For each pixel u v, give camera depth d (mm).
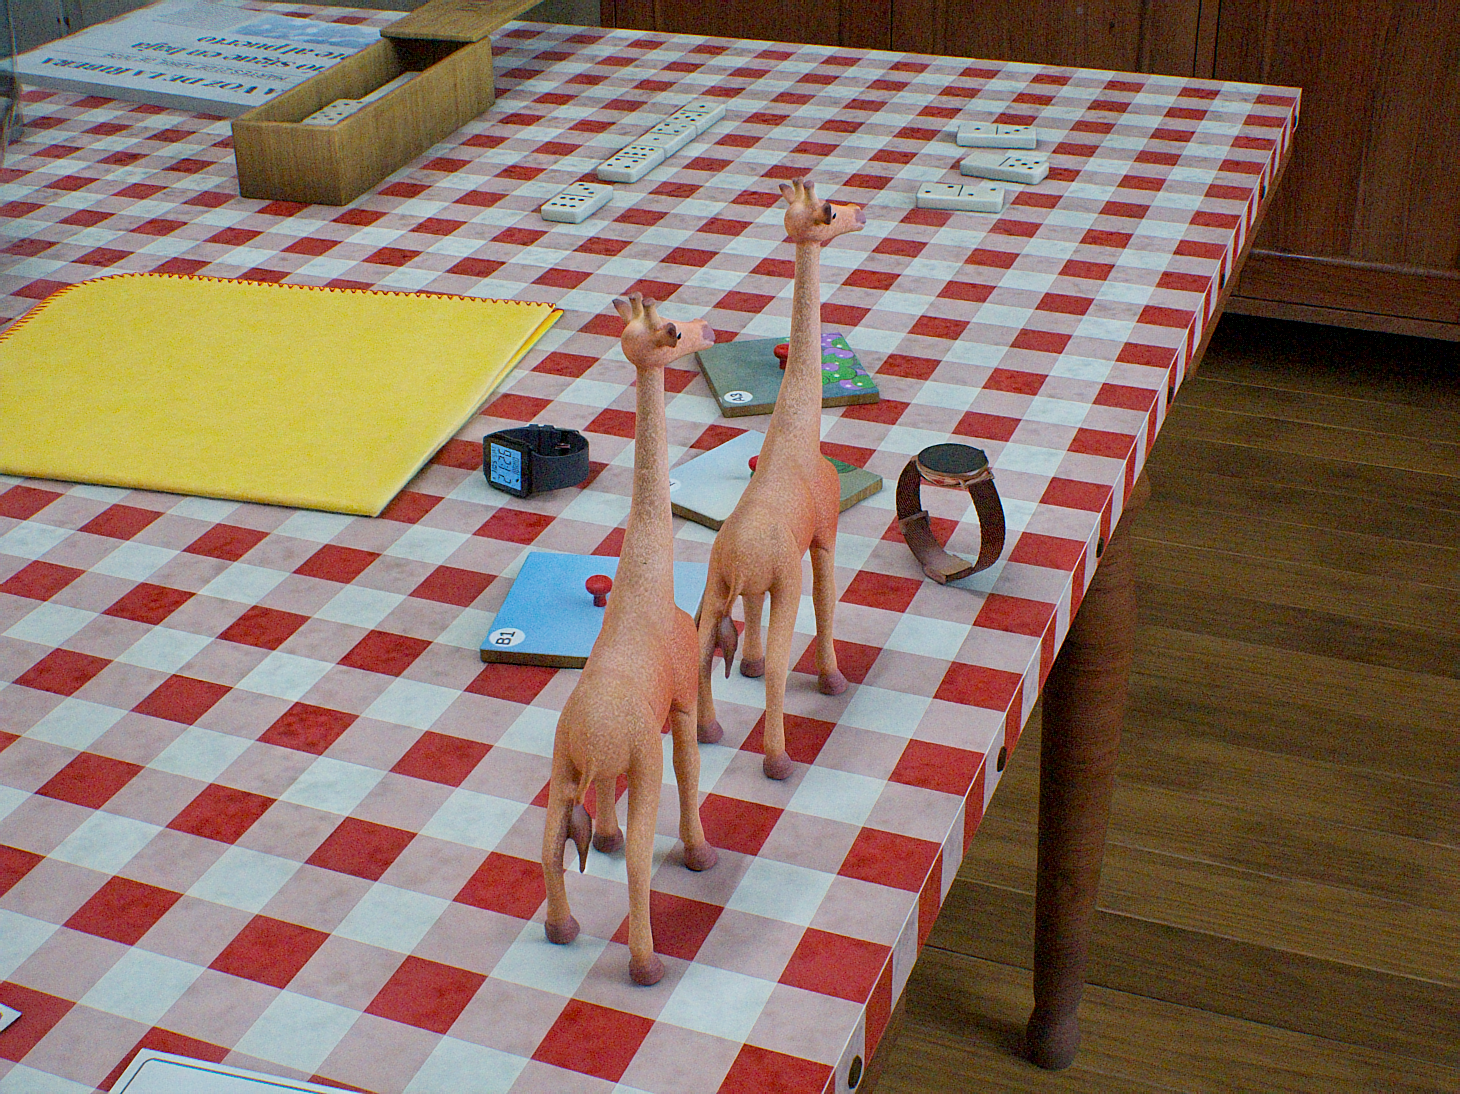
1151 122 1225
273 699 655
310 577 728
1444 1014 1601
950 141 1194
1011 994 1634
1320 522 2360
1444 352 2812
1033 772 1914
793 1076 497
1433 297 2450
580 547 746
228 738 635
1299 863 1781
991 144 1180
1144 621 2162
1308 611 2176
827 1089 495
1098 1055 1568
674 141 1177
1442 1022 1592
